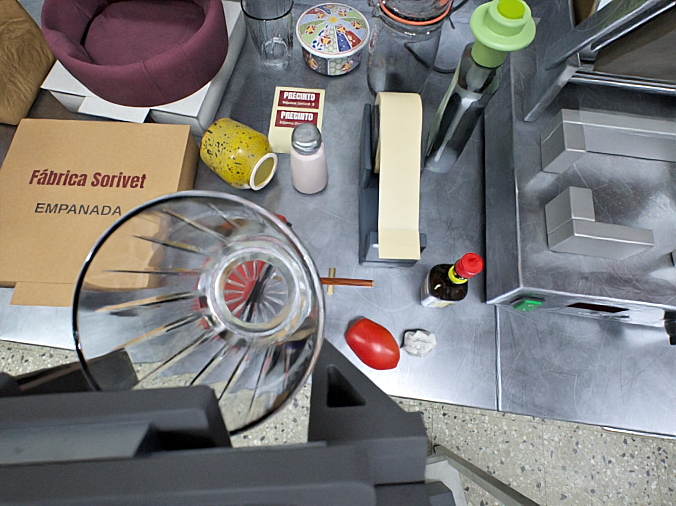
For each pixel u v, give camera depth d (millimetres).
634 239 360
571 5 432
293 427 1239
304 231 513
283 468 60
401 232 411
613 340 471
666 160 447
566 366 459
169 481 60
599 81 405
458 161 560
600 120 410
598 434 1255
